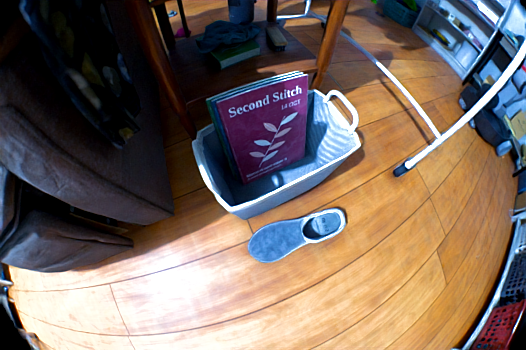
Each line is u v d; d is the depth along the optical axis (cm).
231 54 44.3
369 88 75.8
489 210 52.0
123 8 24.5
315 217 49.4
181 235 46.9
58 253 15.3
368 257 46.3
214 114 34.4
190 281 41.8
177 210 49.7
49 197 15.1
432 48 128.9
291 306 40.6
